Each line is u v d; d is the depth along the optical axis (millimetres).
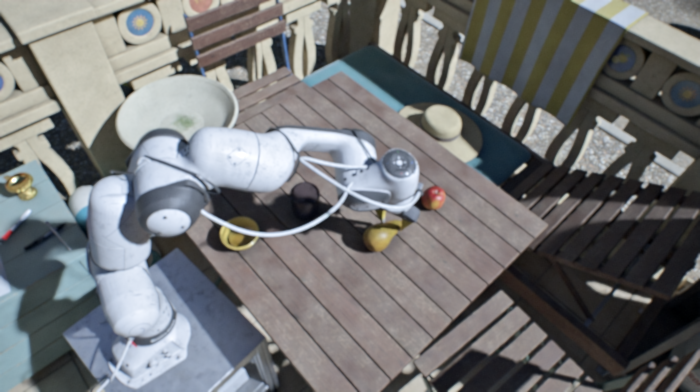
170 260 1410
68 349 1697
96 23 1554
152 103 1731
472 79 2284
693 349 1564
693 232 1448
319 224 1293
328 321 1122
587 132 1954
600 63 1695
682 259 1372
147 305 937
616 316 1961
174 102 1755
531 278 2055
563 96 1895
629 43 1627
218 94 1752
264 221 1290
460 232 1308
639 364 1611
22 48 1441
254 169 803
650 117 1696
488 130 2106
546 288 2025
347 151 977
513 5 1838
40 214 1505
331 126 1533
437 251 1258
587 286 2041
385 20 2557
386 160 922
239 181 806
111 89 1678
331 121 1548
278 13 1923
